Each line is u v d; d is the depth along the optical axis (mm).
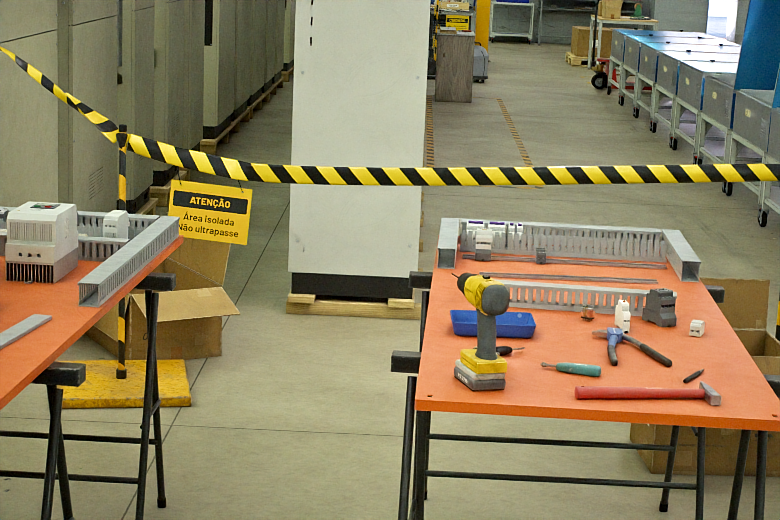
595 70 18690
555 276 4219
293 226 6873
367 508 4605
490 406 3037
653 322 3760
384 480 4850
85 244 4164
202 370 5976
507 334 3543
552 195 10555
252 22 13992
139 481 4084
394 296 6932
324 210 6855
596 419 3030
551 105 16542
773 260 8636
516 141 13372
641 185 11182
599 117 15572
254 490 4713
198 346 6127
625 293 3809
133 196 8398
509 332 3540
